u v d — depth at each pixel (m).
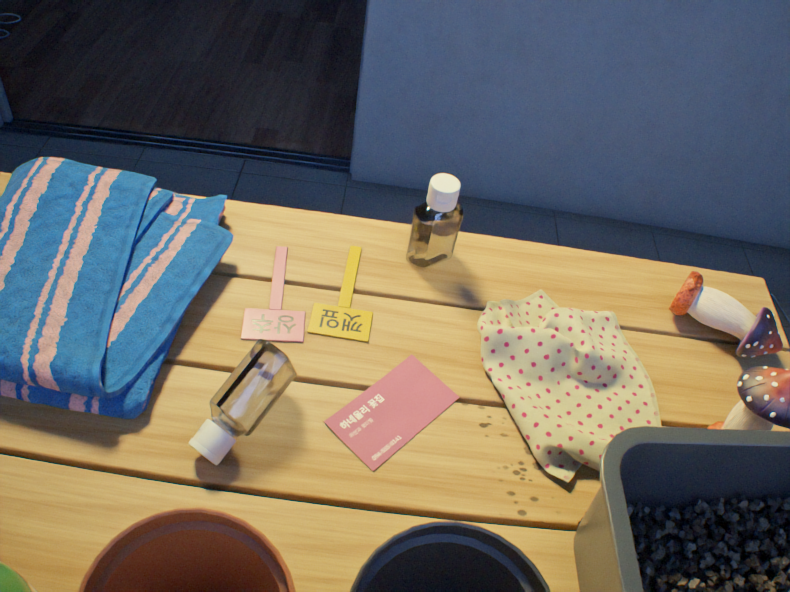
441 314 0.544
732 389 0.529
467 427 0.477
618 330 0.552
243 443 0.447
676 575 0.388
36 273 0.477
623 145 1.720
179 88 2.080
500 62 1.571
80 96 1.997
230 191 1.786
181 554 0.340
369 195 1.844
